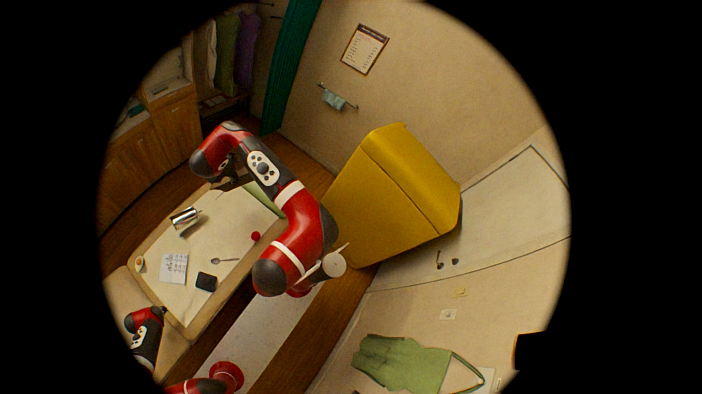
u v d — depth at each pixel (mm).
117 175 796
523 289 473
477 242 954
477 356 475
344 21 945
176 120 1097
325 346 1501
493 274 693
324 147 2229
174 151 1319
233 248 965
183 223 795
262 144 411
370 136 963
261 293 453
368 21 876
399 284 1467
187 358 933
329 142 2130
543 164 610
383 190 1131
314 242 376
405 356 766
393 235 1304
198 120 1348
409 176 958
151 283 647
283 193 399
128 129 681
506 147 1016
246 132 402
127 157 820
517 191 790
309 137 2224
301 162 2342
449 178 1202
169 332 584
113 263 871
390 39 938
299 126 2163
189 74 904
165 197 1396
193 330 669
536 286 415
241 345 754
